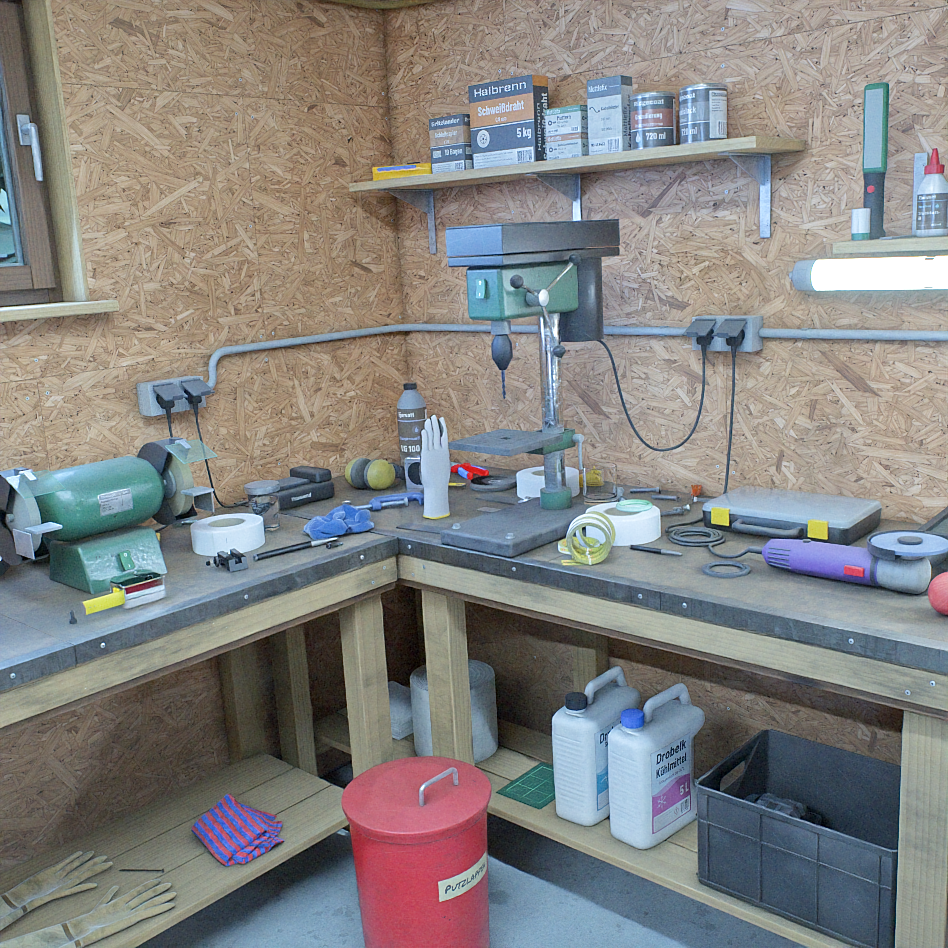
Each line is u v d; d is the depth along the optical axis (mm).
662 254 2497
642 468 2657
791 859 1963
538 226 2113
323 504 2668
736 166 2329
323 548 2275
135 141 2429
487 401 2965
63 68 2287
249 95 2644
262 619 2076
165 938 2398
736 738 2628
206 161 2573
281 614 2111
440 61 2834
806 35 2170
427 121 2908
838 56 2136
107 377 2439
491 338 2908
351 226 2935
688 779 2311
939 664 1567
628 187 2523
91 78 2336
